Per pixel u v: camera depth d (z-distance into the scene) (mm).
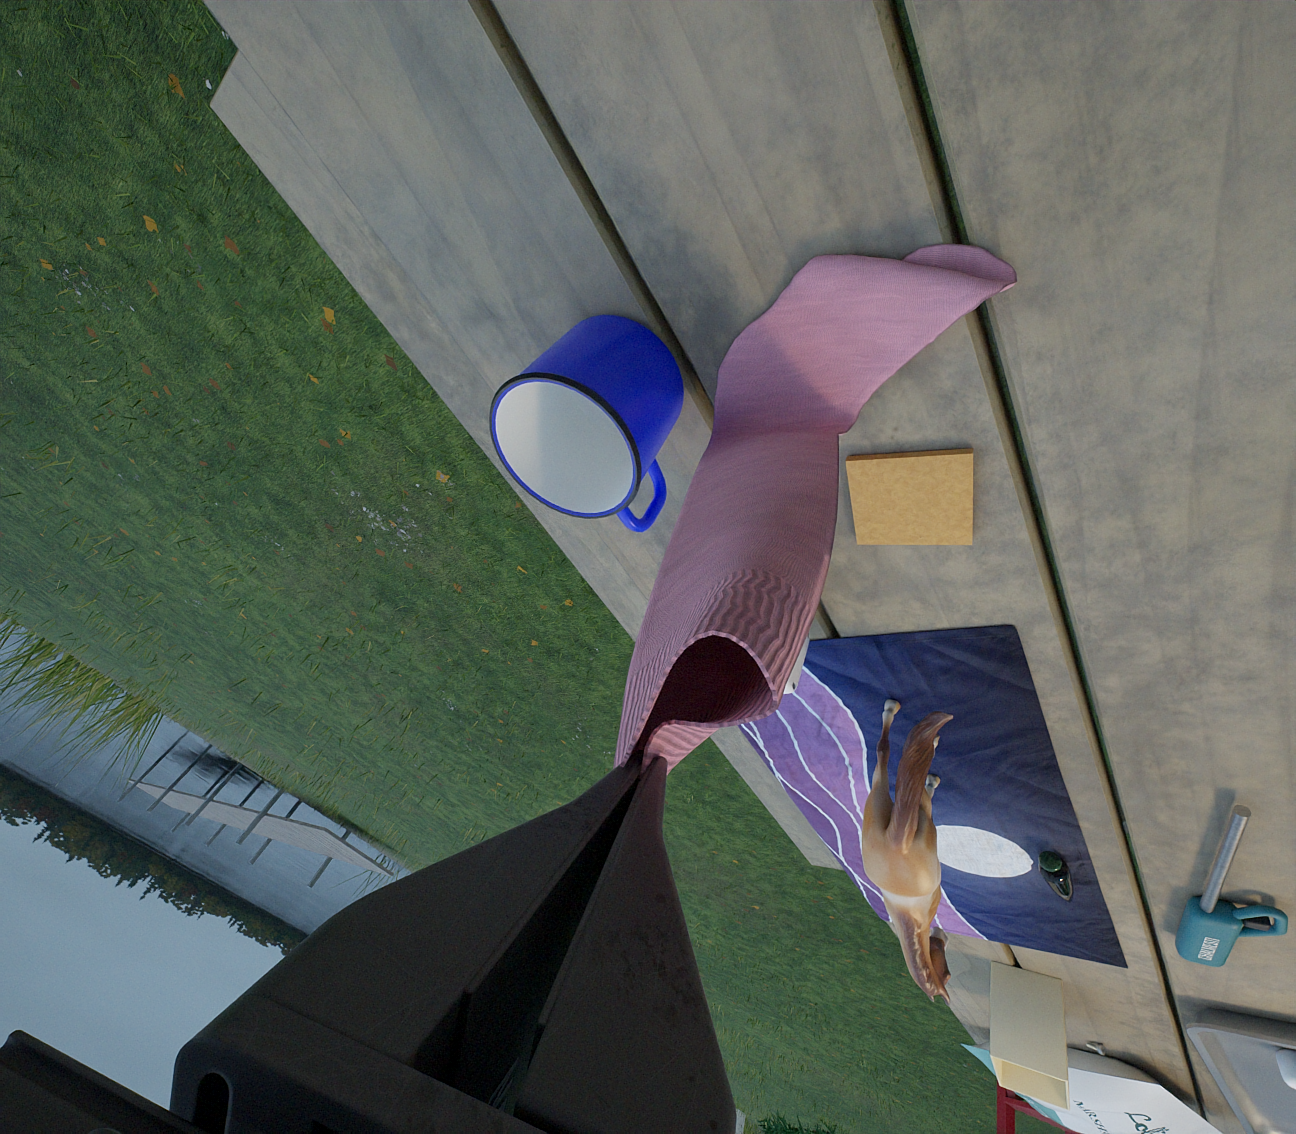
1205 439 272
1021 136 226
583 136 283
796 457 251
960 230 878
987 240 252
